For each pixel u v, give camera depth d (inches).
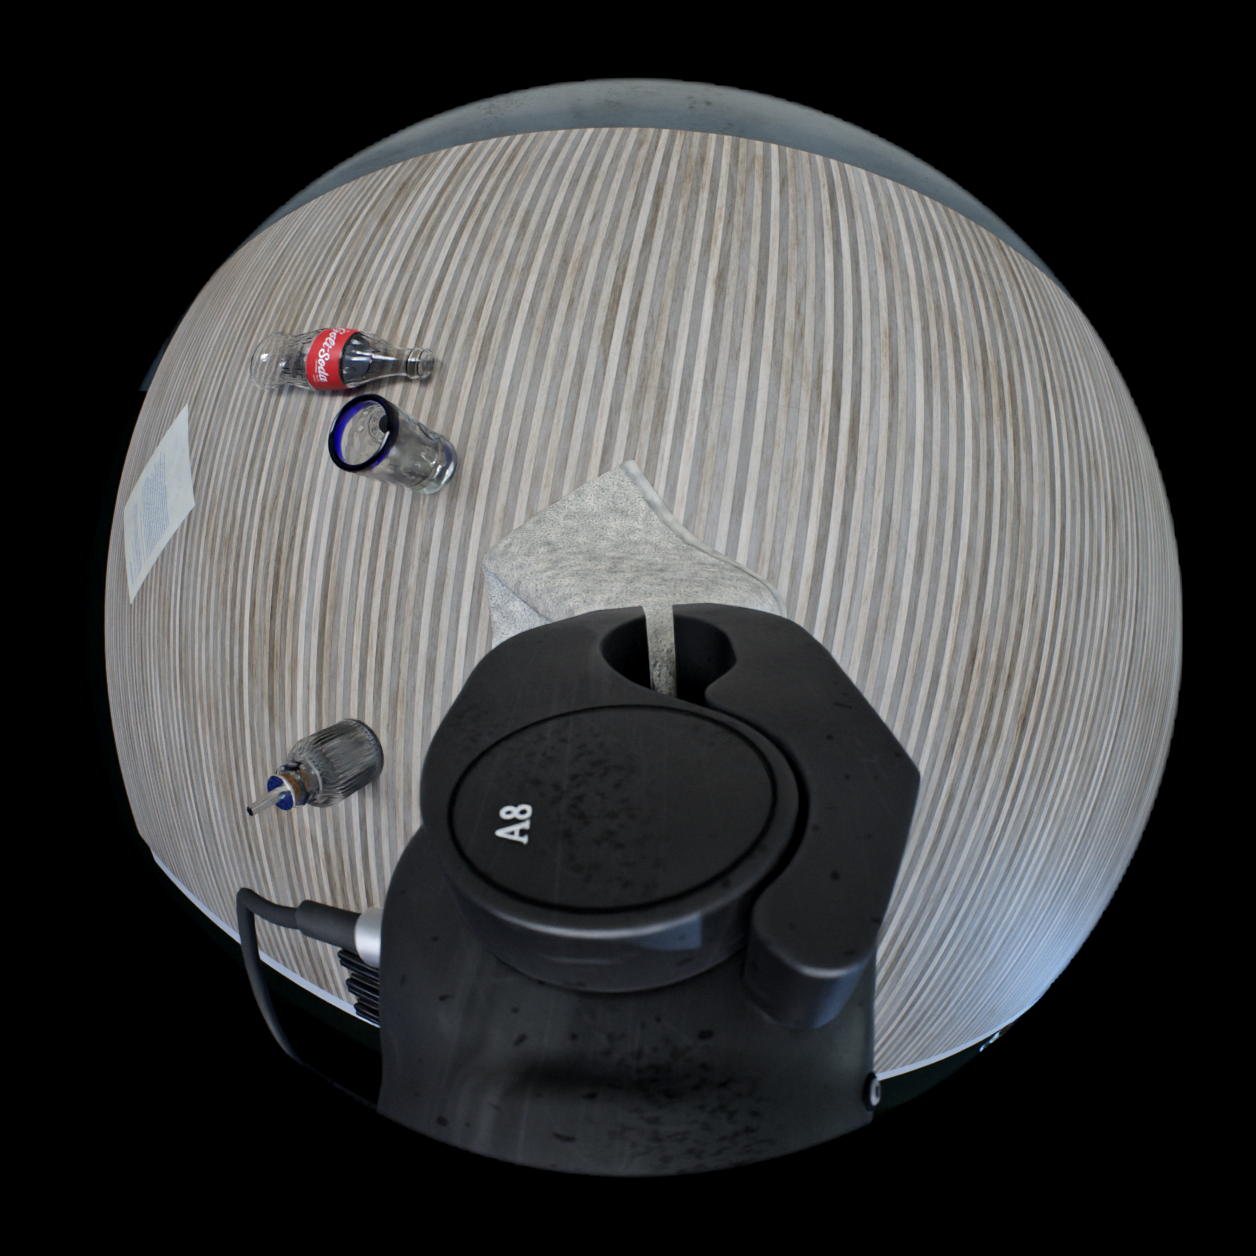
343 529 13.38
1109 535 11.46
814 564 12.50
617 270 12.19
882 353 11.83
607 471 12.71
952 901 12.91
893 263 11.44
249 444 13.47
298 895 14.79
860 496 12.26
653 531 12.00
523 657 3.71
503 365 12.66
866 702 2.67
